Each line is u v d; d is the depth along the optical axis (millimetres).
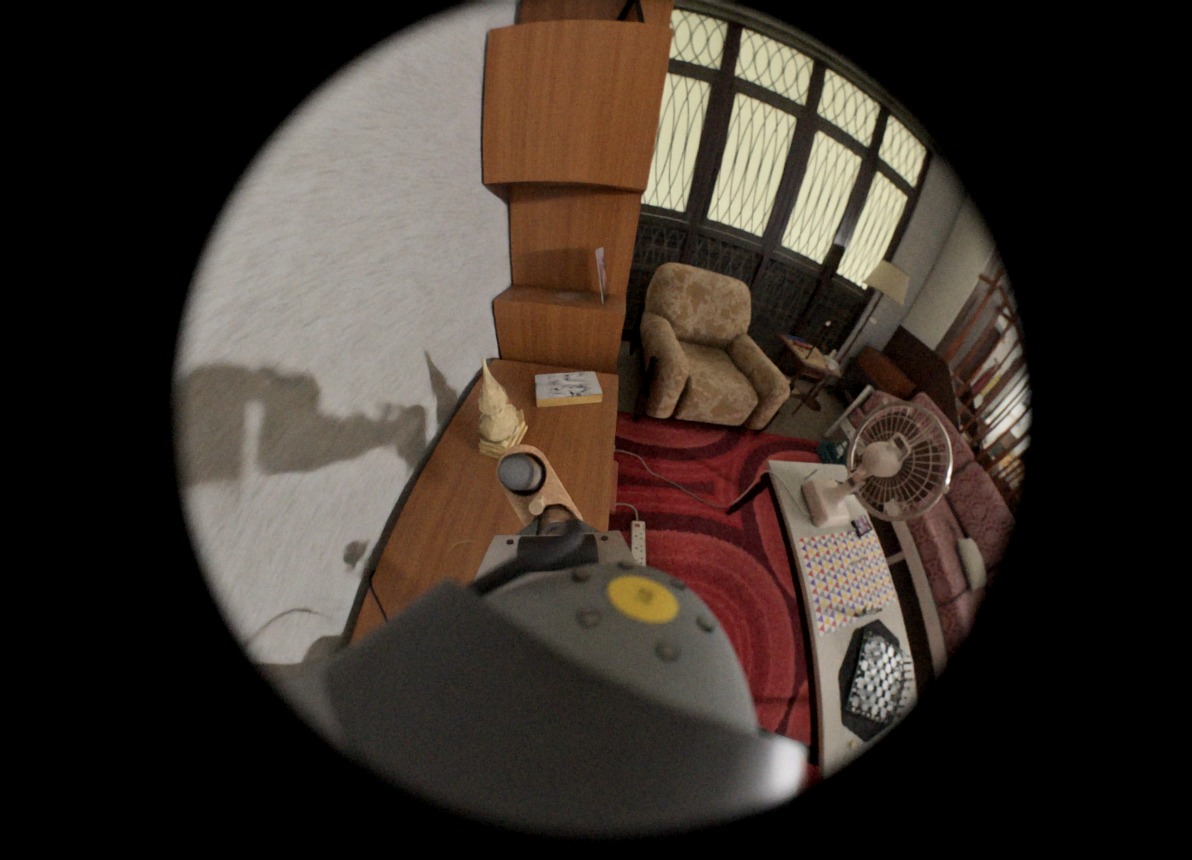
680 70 696
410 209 296
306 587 171
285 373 167
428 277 410
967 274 650
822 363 1458
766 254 1530
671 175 1271
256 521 120
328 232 171
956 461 746
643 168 425
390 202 248
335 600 216
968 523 546
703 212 1410
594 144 391
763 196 1239
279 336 150
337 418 261
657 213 1469
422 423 488
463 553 365
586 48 214
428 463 475
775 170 1076
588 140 385
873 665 288
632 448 1416
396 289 335
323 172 121
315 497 217
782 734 385
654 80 264
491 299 718
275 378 153
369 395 324
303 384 196
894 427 520
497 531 405
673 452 1426
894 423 521
